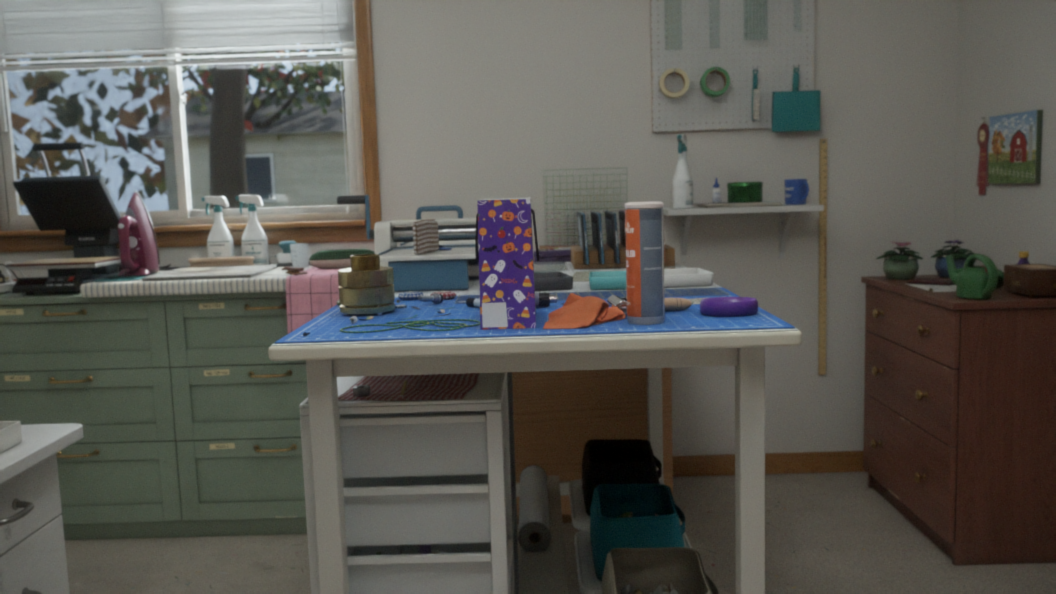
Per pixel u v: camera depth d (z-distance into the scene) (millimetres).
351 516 1773
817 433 3658
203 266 3386
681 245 3566
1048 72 2866
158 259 3239
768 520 3176
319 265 3218
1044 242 2917
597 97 3506
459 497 1765
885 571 2740
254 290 2989
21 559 1652
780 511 3257
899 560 2814
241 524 3182
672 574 2104
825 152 3510
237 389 3100
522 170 3542
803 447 3665
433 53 3491
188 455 3121
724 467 3667
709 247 3571
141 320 3074
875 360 3312
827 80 3490
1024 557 2759
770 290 3590
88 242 3403
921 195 3540
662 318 1669
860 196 3542
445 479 2058
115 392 3105
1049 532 2749
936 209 3546
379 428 1750
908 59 3478
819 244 3551
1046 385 2694
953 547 2768
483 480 2057
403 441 1753
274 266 3340
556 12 3469
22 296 3100
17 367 3089
